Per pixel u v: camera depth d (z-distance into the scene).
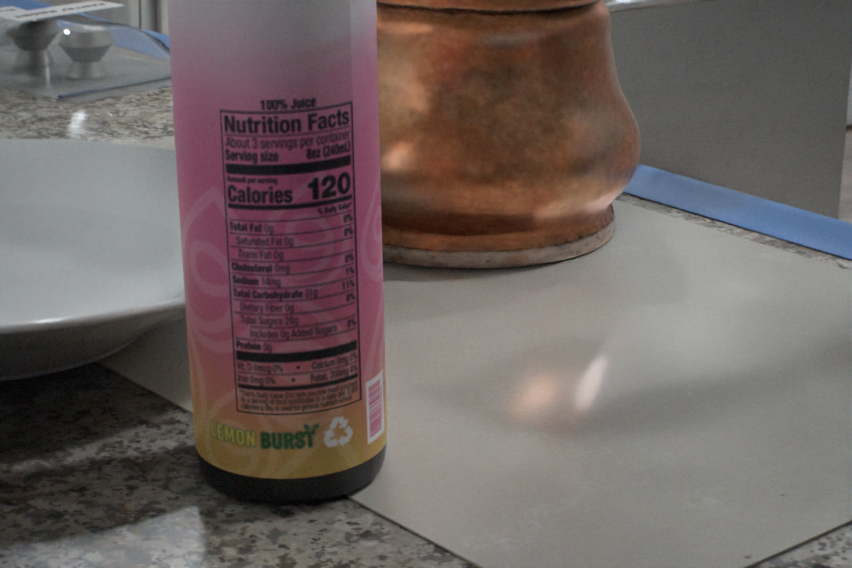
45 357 0.552
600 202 0.704
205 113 0.455
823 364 0.603
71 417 0.544
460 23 0.668
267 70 0.446
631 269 0.697
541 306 0.652
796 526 0.484
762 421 0.554
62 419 0.542
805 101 3.599
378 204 0.480
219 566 0.455
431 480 0.507
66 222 0.679
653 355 0.607
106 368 0.584
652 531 0.479
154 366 0.585
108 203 0.683
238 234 0.462
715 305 0.658
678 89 3.339
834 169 3.720
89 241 0.671
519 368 0.592
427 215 0.681
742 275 0.693
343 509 0.489
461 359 0.599
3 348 0.514
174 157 0.700
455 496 0.497
